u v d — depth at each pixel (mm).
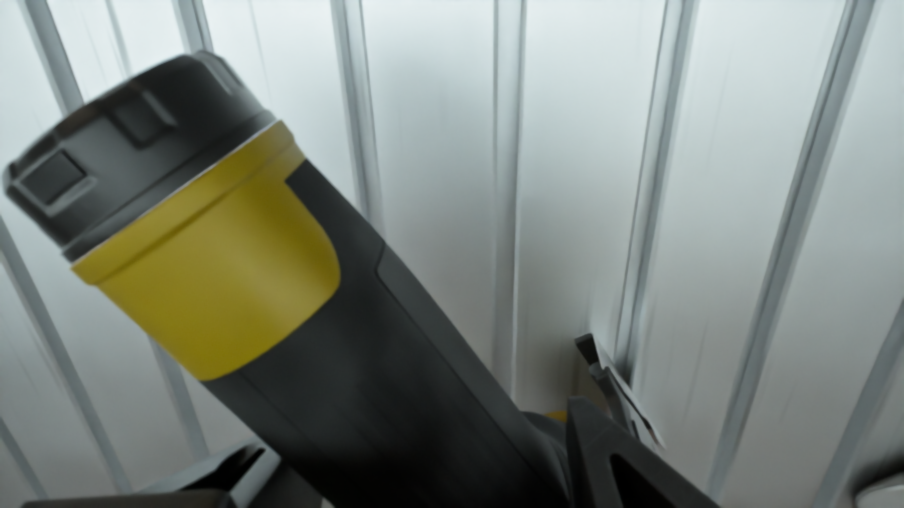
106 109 69
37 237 232
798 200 209
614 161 197
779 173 195
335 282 86
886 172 192
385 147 201
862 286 214
